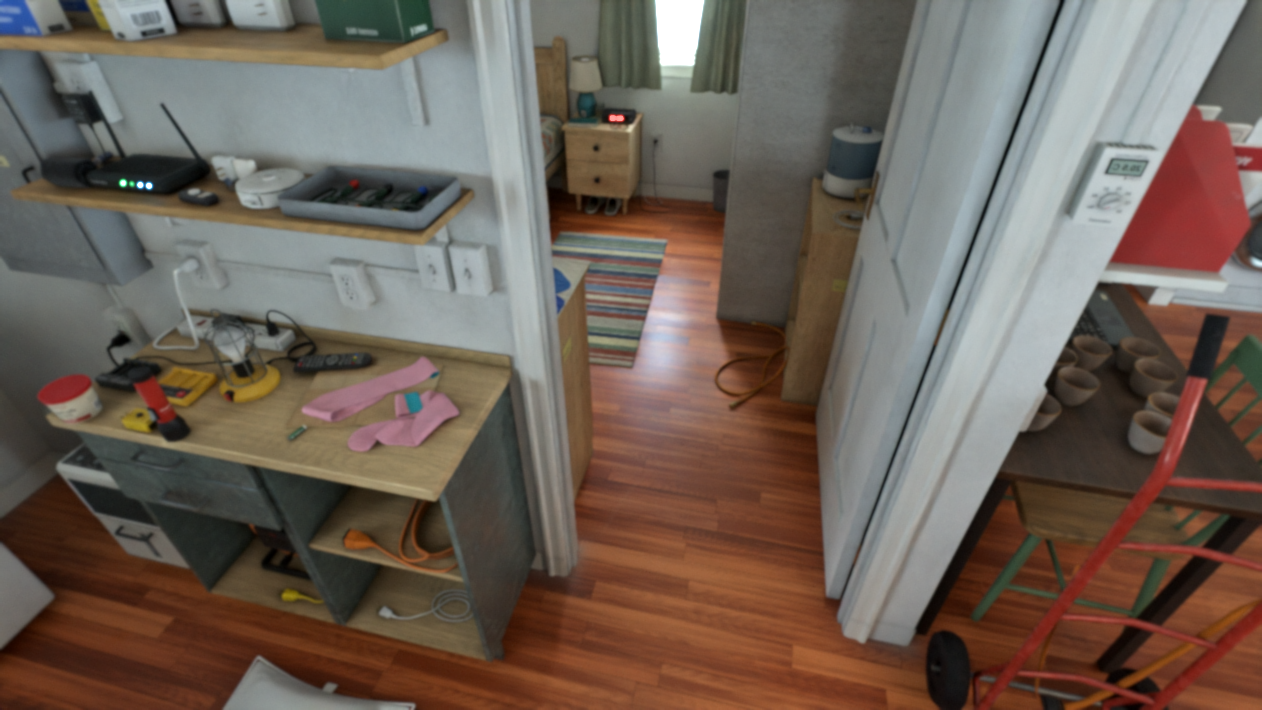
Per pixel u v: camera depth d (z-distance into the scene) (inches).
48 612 76.03
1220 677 69.00
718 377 111.06
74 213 55.94
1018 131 39.85
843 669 69.95
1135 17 32.85
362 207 43.09
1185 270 42.58
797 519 86.36
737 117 101.67
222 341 53.42
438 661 70.96
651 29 145.12
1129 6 32.82
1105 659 68.79
